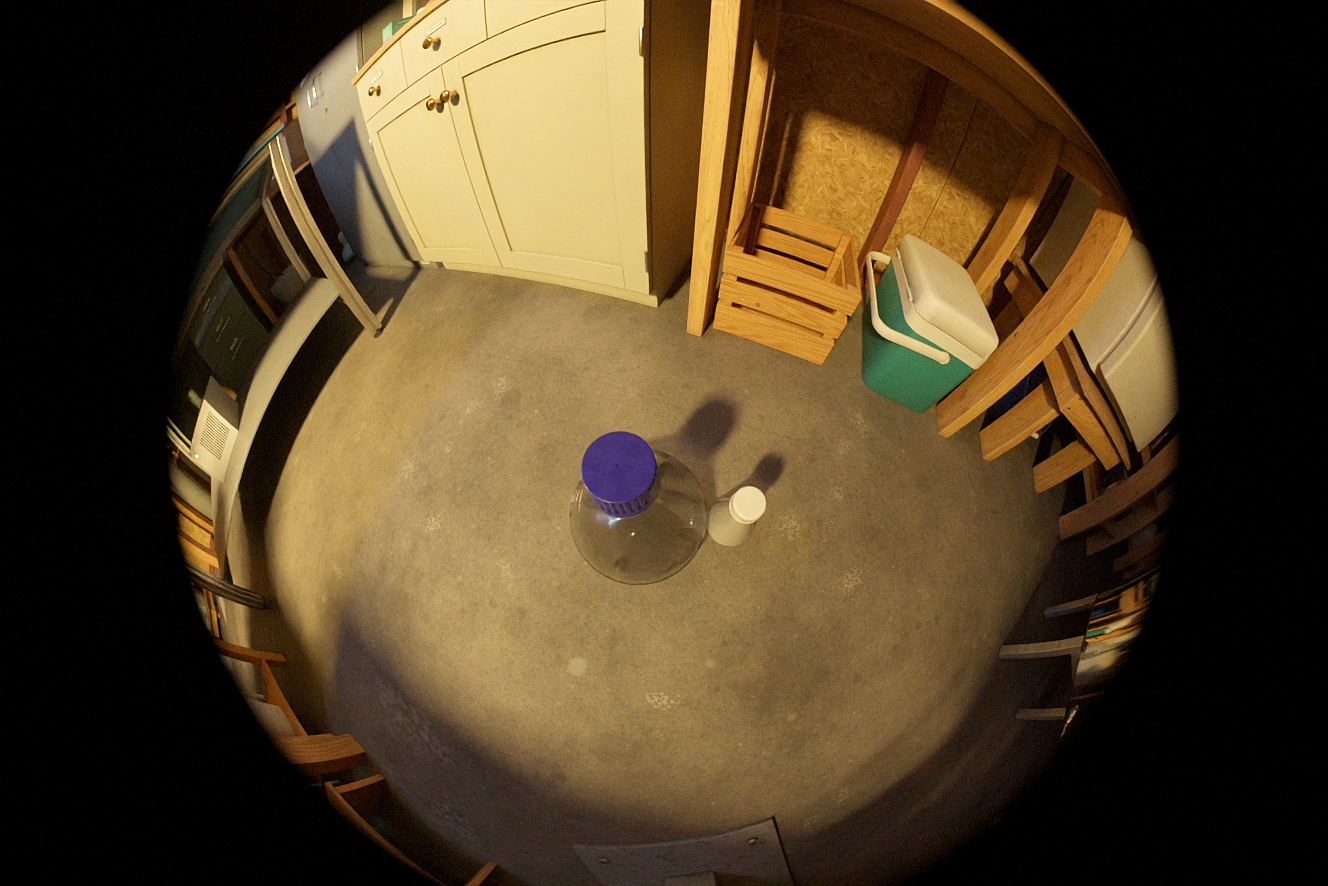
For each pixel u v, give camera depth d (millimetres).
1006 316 534
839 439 606
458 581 452
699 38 265
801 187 734
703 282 576
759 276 556
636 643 432
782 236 711
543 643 420
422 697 324
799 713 367
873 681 381
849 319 779
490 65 216
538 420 607
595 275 646
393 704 293
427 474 541
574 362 675
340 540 442
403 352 698
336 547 431
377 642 356
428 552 469
